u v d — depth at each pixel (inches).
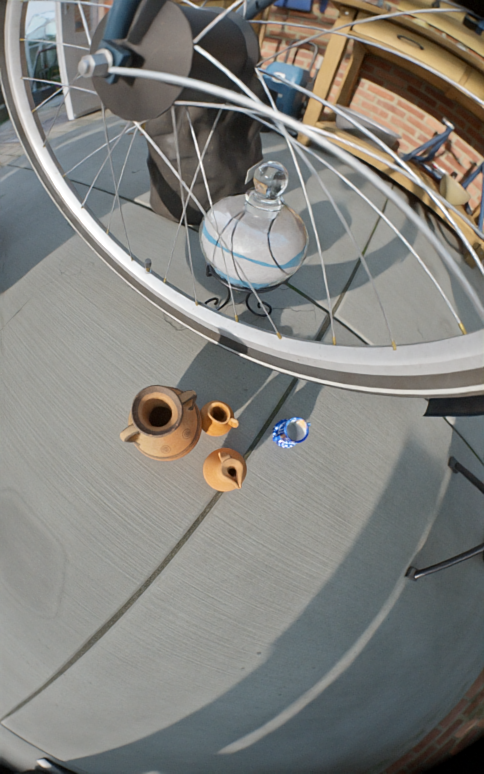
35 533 11.02
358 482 14.69
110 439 13.86
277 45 22.10
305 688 8.29
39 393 14.08
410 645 9.35
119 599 10.48
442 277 25.34
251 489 13.95
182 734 5.30
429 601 11.17
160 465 13.76
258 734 5.58
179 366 15.91
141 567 11.50
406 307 21.12
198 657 9.44
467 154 20.69
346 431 15.83
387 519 13.90
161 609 10.66
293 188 25.90
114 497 12.76
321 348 9.61
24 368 14.45
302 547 12.94
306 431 13.15
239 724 6.34
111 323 16.37
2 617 7.63
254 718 6.74
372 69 18.06
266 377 16.37
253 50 2.60
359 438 15.76
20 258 17.65
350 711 6.26
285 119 2.31
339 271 21.03
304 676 8.89
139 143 27.87
